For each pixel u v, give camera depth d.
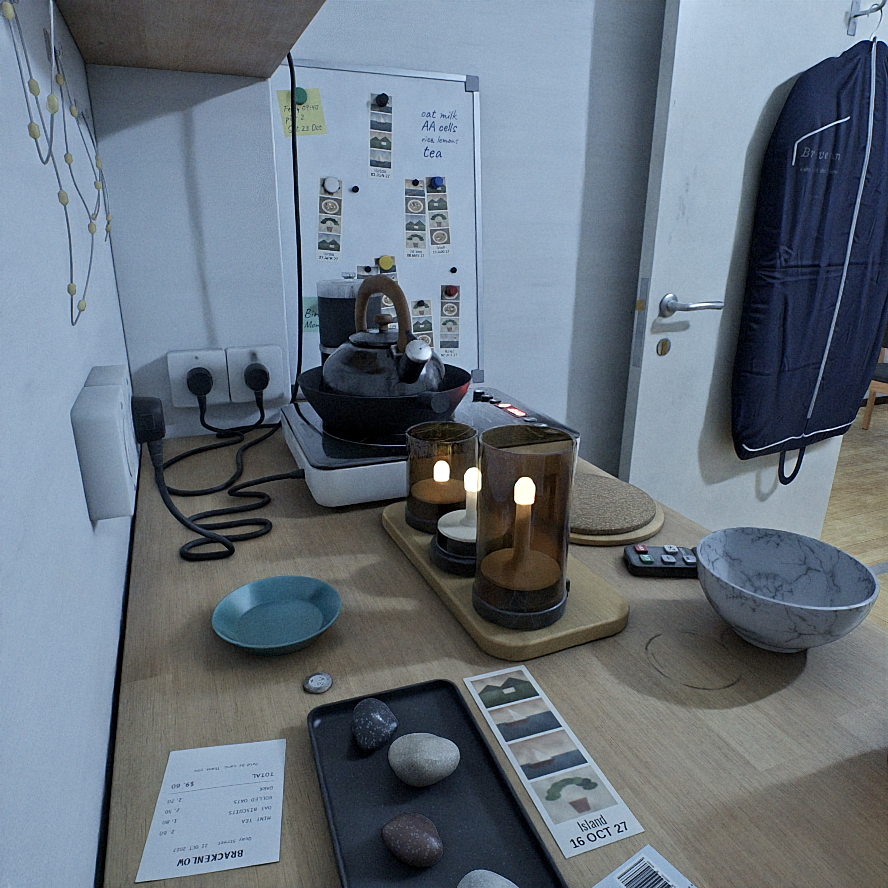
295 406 0.950
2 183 0.322
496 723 0.430
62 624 0.334
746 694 0.458
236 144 0.919
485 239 1.352
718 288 1.494
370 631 0.528
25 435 0.308
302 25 0.665
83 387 0.498
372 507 0.762
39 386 0.351
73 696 0.338
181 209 0.918
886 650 0.506
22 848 0.227
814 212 1.434
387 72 1.167
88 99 0.825
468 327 1.333
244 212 0.951
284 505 0.765
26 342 0.333
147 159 0.883
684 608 0.563
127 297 0.926
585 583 0.570
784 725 0.429
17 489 0.283
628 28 1.330
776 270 1.446
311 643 0.505
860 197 1.487
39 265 0.390
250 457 0.923
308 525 0.714
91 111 0.844
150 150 0.881
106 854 0.337
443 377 0.872
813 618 0.449
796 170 1.378
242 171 0.933
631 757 0.403
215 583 0.597
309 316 1.205
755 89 1.370
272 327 1.017
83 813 0.324
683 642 0.516
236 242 0.959
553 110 1.322
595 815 0.362
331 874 0.328
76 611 0.373
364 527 0.711
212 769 0.390
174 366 0.952
